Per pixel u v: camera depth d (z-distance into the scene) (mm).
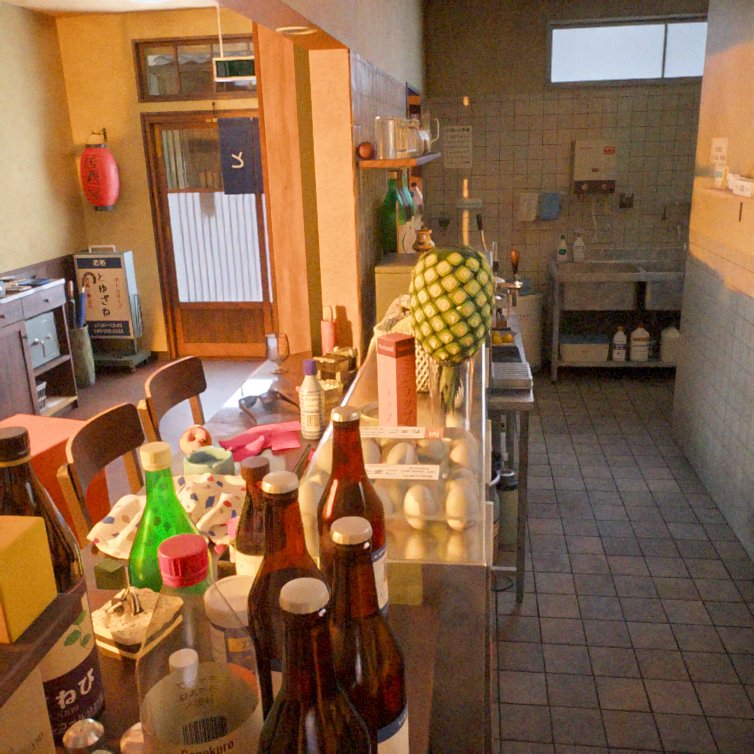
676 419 4326
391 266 2580
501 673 2503
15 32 5186
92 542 1502
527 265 5769
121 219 6071
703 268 3826
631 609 2819
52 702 666
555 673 2498
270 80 2677
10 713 399
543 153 5515
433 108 5520
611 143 5309
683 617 2764
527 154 5531
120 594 839
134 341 6033
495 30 5313
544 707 2347
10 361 4458
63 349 5122
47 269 5596
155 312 6272
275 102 2697
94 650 698
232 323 6307
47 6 5236
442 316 1115
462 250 1134
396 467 961
